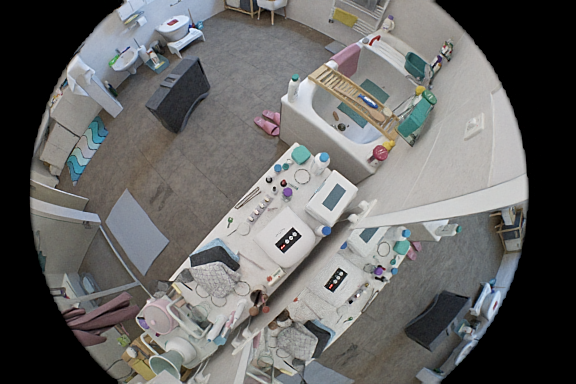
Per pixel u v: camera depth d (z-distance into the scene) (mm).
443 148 456
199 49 2023
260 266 854
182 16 1652
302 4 1830
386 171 920
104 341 577
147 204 1649
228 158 1745
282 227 802
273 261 867
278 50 2018
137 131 1788
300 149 925
